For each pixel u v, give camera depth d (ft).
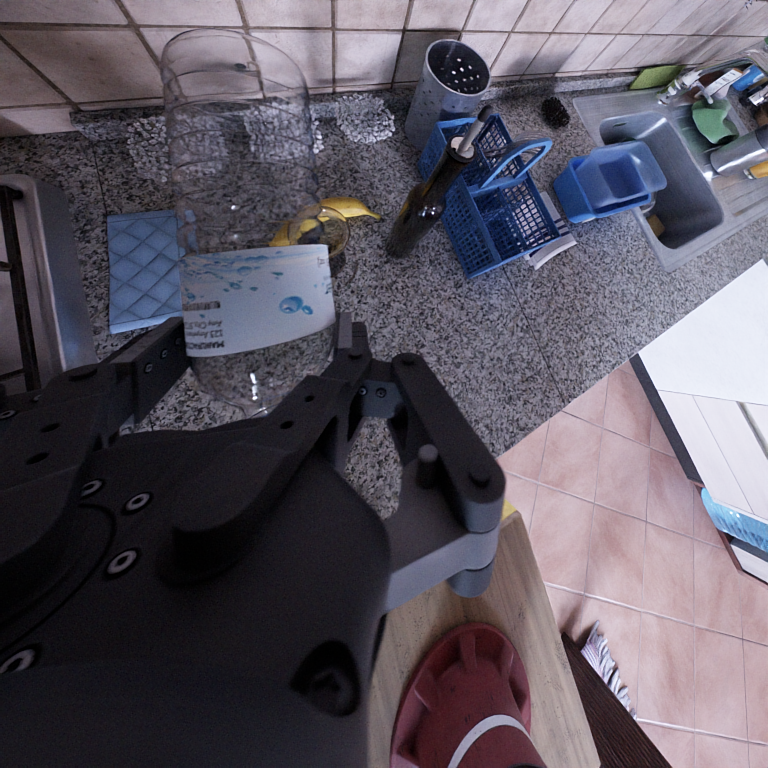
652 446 5.068
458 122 1.574
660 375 4.725
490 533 0.208
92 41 1.048
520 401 1.612
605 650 3.860
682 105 3.222
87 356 1.080
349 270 1.520
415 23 1.479
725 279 2.550
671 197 3.203
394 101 1.843
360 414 0.347
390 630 1.414
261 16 1.185
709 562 4.767
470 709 1.268
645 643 4.079
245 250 0.366
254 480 0.176
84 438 0.199
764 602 4.878
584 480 4.489
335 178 1.646
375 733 1.297
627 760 2.703
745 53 2.392
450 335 1.593
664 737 3.813
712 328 3.889
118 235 1.231
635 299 2.126
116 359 0.308
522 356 1.697
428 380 0.324
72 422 0.209
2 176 1.087
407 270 1.623
